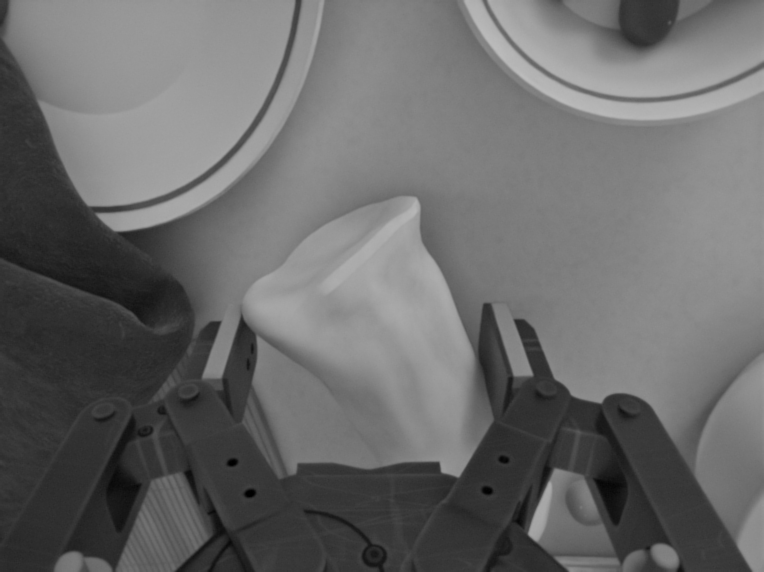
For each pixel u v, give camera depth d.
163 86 0.194
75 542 0.115
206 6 0.182
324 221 0.206
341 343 0.157
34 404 0.202
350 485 0.125
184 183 0.194
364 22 0.180
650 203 0.184
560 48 0.158
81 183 0.203
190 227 0.216
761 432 0.151
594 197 0.186
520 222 0.193
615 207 0.186
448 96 0.183
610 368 0.206
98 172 0.202
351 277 0.151
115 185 0.201
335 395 0.176
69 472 0.126
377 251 0.154
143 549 0.278
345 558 0.111
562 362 0.208
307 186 0.202
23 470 0.224
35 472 0.226
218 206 0.211
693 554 0.111
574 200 0.187
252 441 0.127
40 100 0.204
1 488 0.231
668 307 0.194
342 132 0.193
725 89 0.142
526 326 0.180
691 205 0.182
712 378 0.200
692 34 0.156
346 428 0.235
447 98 0.184
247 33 0.178
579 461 0.148
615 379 0.207
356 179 0.198
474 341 0.211
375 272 0.154
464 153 0.189
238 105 0.183
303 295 0.153
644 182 0.182
